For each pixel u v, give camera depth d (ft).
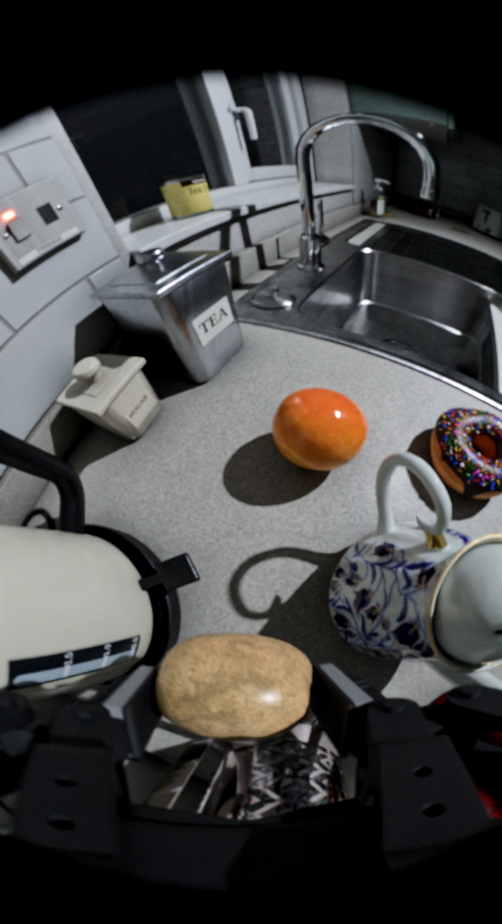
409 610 0.349
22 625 0.299
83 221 0.456
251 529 0.799
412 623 0.338
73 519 0.668
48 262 0.492
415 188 1.919
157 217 0.930
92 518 0.892
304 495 0.810
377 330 1.722
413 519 0.732
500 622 0.196
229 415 0.947
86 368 0.678
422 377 0.895
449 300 1.421
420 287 1.471
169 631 0.656
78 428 1.000
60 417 0.894
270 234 1.234
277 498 0.820
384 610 0.401
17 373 0.667
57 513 0.925
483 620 0.213
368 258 1.443
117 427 0.848
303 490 0.816
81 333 0.794
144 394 0.857
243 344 1.072
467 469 0.619
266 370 0.998
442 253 1.351
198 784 0.485
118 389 0.733
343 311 1.689
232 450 0.897
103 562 0.595
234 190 1.079
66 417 0.919
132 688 0.185
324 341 1.019
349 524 0.760
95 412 0.706
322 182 1.454
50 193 0.271
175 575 0.651
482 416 0.652
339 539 0.750
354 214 1.774
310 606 0.697
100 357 0.805
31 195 0.235
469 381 0.851
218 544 0.798
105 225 0.540
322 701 0.209
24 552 0.401
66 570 0.464
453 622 0.250
